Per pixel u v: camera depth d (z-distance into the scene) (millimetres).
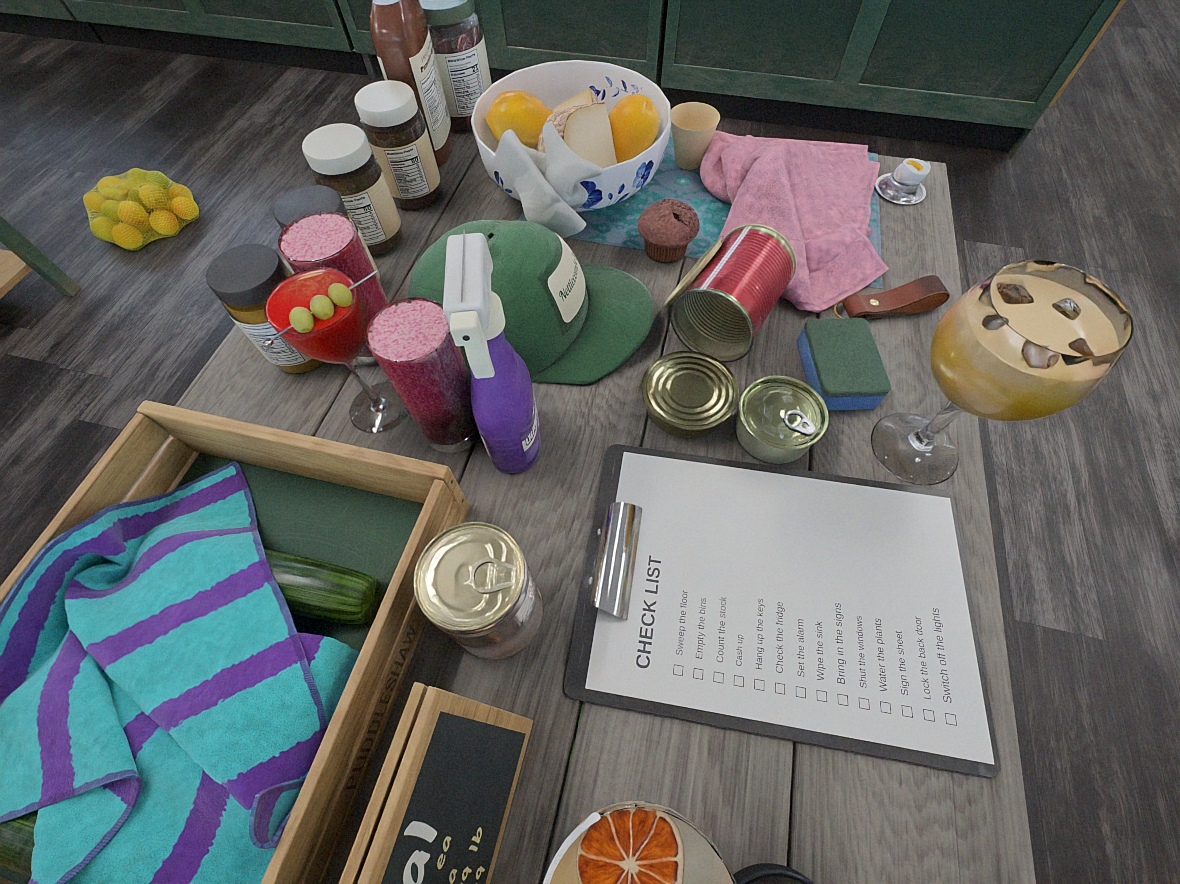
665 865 249
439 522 429
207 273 482
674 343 586
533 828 374
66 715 353
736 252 534
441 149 726
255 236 1792
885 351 576
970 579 454
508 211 699
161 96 2230
